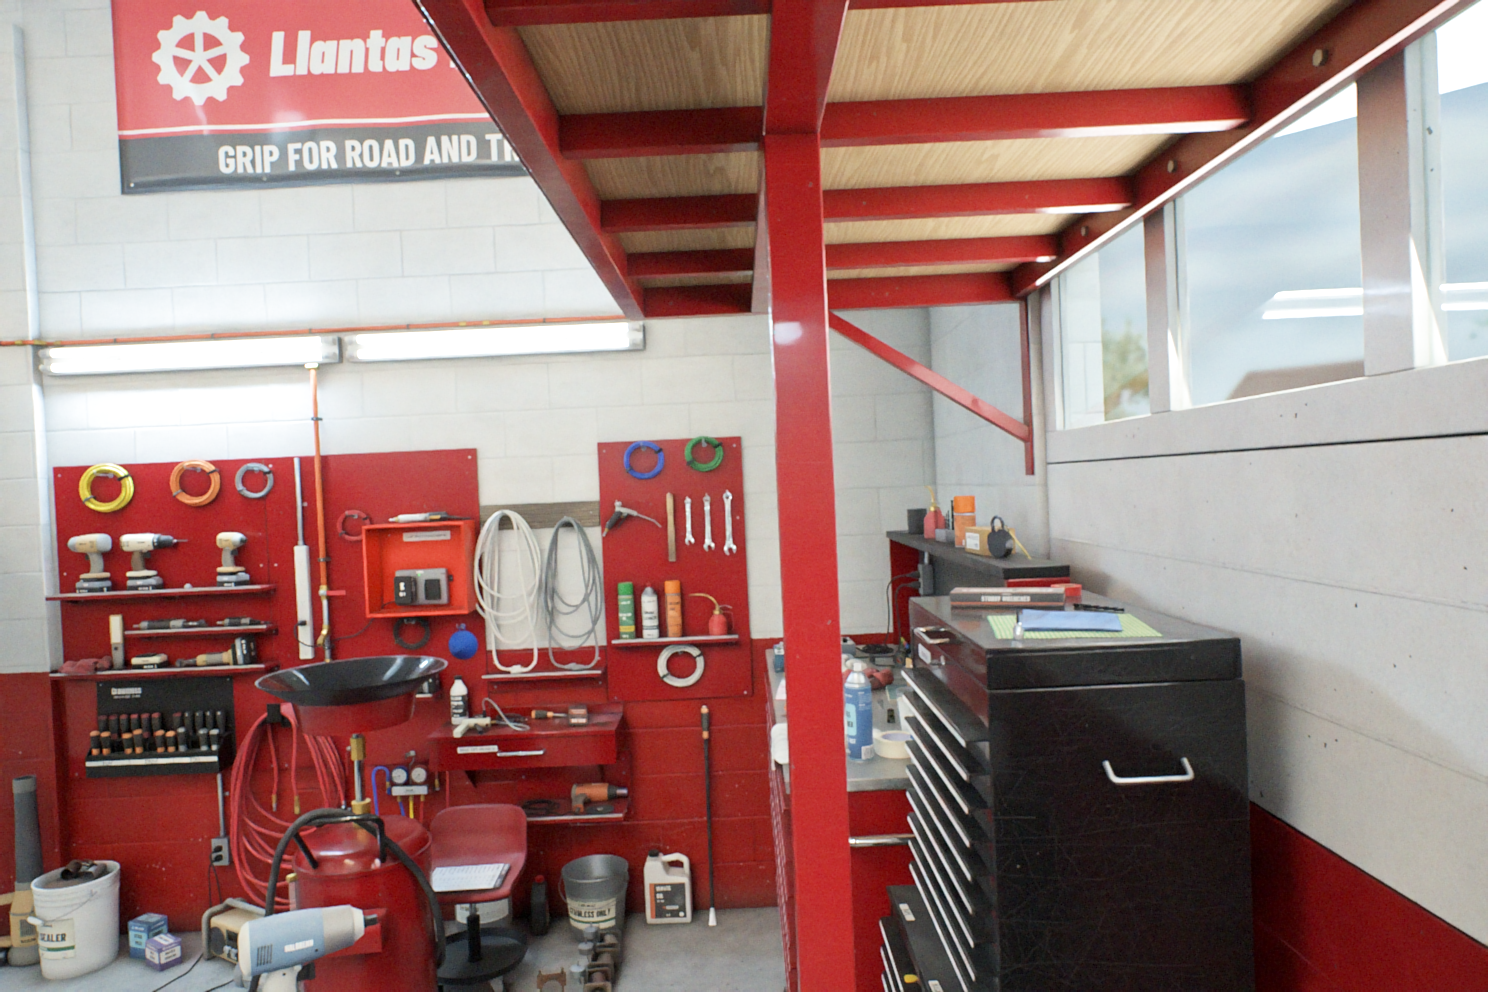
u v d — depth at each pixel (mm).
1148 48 1328
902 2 1056
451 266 4133
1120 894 1486
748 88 1403
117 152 4130
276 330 4141
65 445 4154
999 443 3108
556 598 4157
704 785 4169
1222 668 1479
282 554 4141
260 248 4135
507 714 4111
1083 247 2186
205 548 4142
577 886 3898
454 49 1055
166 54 4096
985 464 3296
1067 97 1466
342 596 4143
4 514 4101
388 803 4177
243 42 4106
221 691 4149
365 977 2959
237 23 4104
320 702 2921
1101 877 1486
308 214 4131
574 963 3757
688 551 4133
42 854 4039
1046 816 1484
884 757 2411
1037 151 1734
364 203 4129
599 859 4148
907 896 2110
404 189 4127
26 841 3974
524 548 4154
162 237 4136
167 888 4188
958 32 1255
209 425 4150
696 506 4129
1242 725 1480
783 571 1368
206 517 4139
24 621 4109
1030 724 1482
